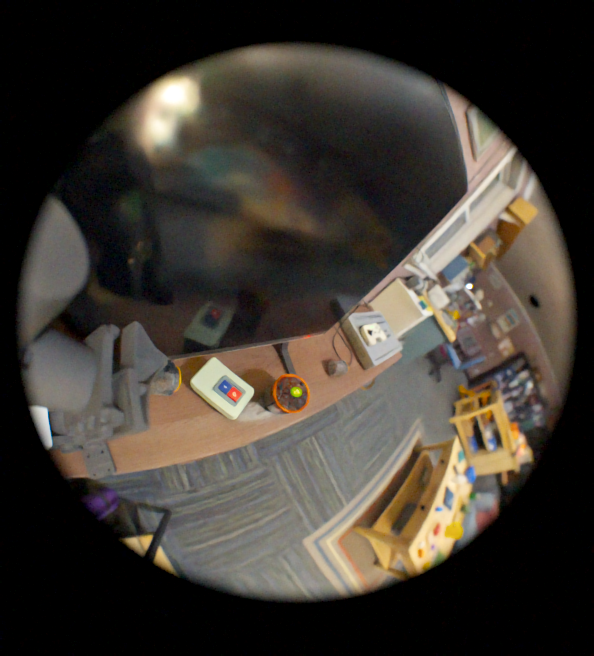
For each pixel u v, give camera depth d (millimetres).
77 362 56
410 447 1170
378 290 1041
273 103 57
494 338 2732
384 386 1477
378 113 70
